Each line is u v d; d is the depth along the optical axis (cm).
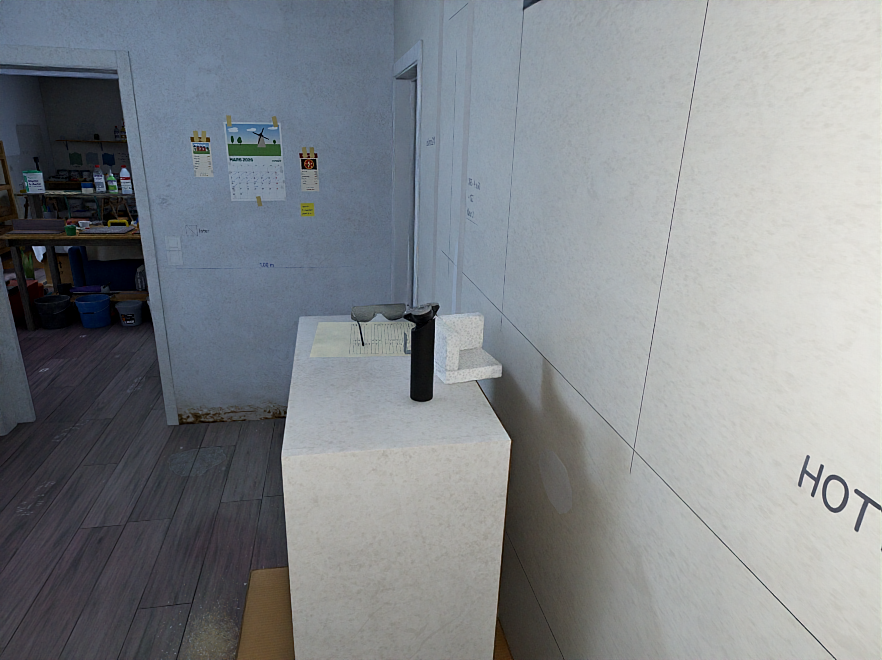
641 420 72.9
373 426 82.7
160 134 301.6
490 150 135.4
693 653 63.8
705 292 59.7
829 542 45.7
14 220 485.9
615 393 79.4
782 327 49.7
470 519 83.5
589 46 83.7
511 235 122.1
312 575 81.5
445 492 81.1
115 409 371.9
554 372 101.0
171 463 314.9
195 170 310.3
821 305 45.7
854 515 43.4
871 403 41.7
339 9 298.2
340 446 77.2
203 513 275.2
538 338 108.2
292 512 77.4
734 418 56.0
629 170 73.8
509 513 130.0
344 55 305.8
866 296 41.8
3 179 829.5
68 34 279.6
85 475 301.7
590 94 83.9
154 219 314.7
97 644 204.5
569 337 94.1
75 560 243.2
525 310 114.9
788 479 49.6
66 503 279.1
